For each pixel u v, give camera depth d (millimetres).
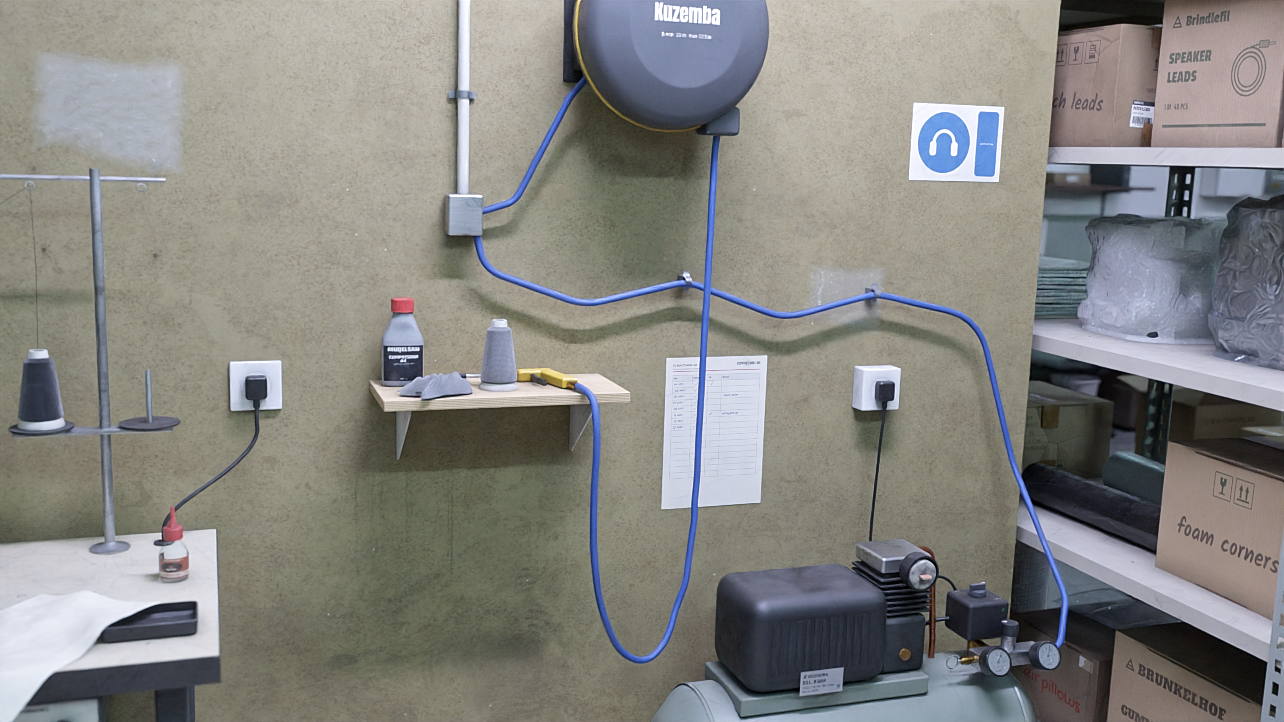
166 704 1608
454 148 2139
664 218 2287
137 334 2019
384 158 2103
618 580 2377
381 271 2132
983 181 2497
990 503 2635
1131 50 2435
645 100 2053
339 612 2207
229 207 2034
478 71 2131
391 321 2089
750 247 2354
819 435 2470
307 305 2101
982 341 2510
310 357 2117
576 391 2110
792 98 2332
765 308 2346
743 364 2388
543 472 2290
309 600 2185
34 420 1868
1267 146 2170
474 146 2150
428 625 2266
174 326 2036
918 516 2580
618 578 2376
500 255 2196
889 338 2487
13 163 1919
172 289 2026
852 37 2352
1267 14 2164
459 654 2295
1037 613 2984
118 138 1962
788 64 2318
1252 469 2237
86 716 1540
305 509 2156
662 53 2037
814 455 2474
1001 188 2516
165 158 1990
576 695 2388
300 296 2094
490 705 2332
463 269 2179
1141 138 2478
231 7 1985
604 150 2228
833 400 2468
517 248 2204
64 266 1967
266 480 2126
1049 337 2624
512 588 2308
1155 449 3125
